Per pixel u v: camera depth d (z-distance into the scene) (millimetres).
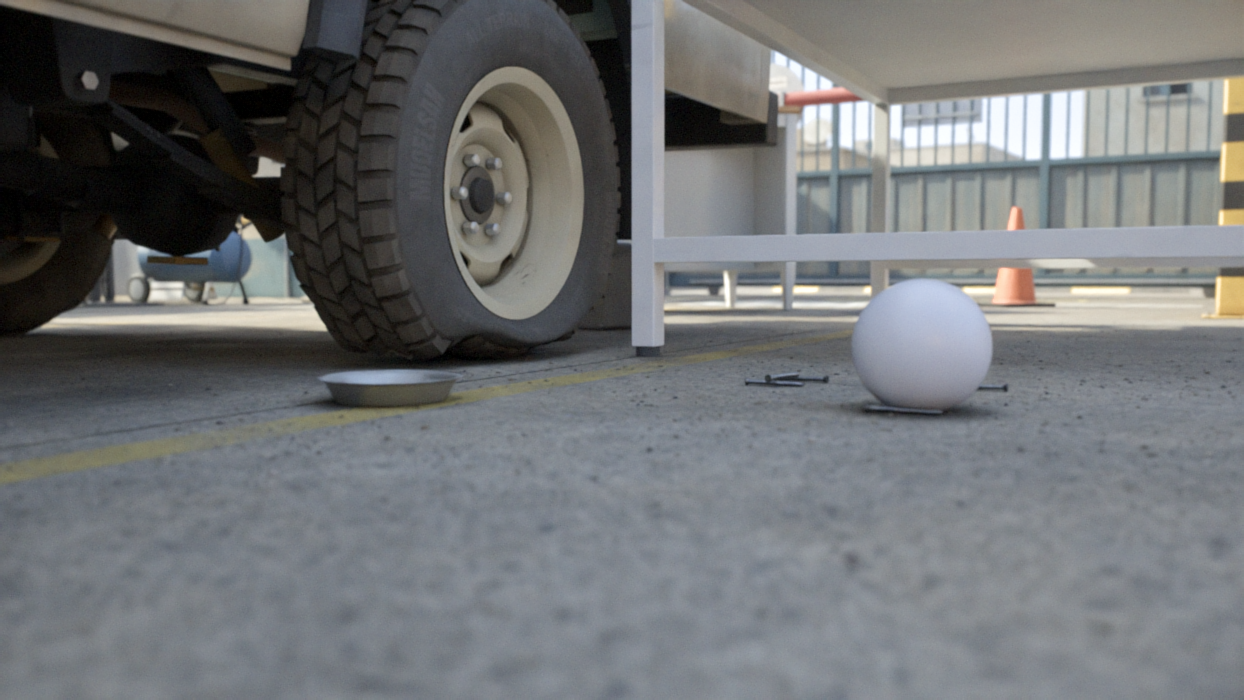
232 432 1021
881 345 1125
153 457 879
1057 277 7587
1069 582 514
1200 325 3257
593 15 2296
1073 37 2681
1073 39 2703
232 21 1342
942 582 514
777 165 4773
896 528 625
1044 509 675
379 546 585
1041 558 558
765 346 2293
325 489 744
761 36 2461
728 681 388
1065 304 5838
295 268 1701
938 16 2463
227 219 2306
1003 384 1467
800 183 8464
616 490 738
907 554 566
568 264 2072
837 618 460
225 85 3521
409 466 834
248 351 2165
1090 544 587
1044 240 1648
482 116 1913
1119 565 544
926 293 1126
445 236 1704
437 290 1679
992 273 7820
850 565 543
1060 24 2543
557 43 1941
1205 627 447
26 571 536
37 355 2062
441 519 650
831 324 3314
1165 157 7217
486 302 1838
